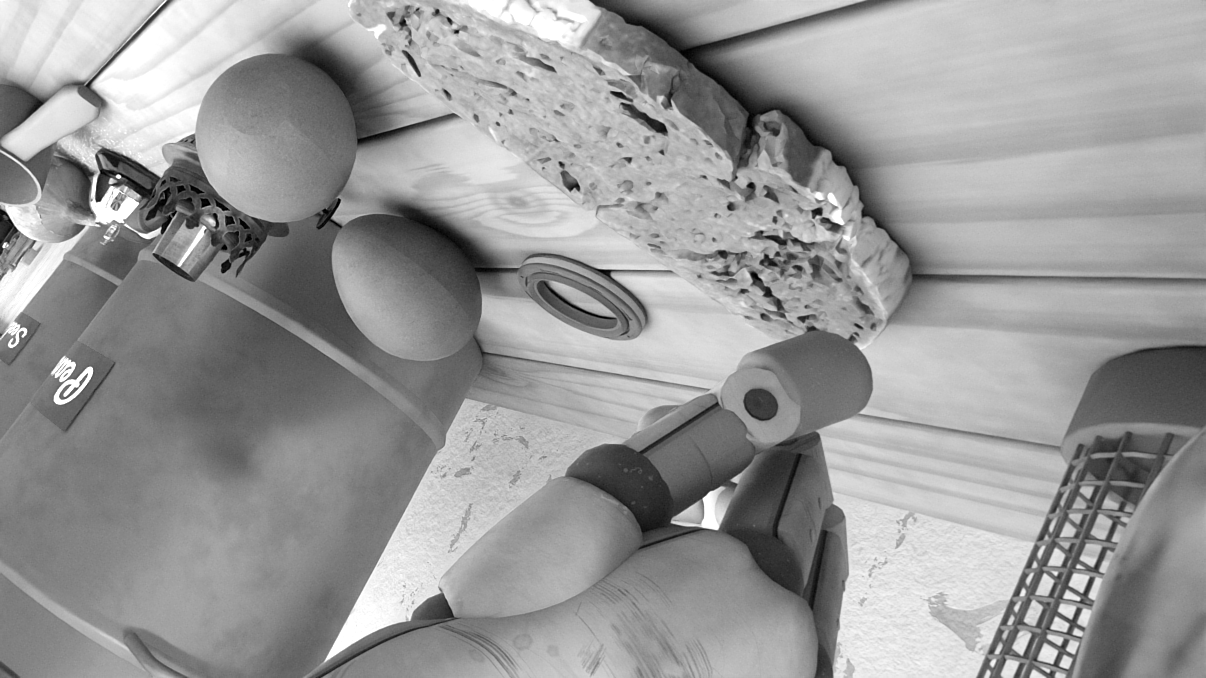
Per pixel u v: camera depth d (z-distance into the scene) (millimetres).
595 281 331
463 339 380
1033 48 152
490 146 293
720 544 132
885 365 275
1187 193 160
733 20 185
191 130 462
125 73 440
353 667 126
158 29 365
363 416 455
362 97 315
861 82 180
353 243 368
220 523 424
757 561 131
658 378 399
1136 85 147
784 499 144
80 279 742
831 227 209
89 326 510
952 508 344
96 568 413
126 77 445
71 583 412
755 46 188
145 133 517
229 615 425
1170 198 163
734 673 123
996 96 165
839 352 150
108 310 497
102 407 446
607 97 206
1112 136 158
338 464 450
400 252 362
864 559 435
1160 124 151
